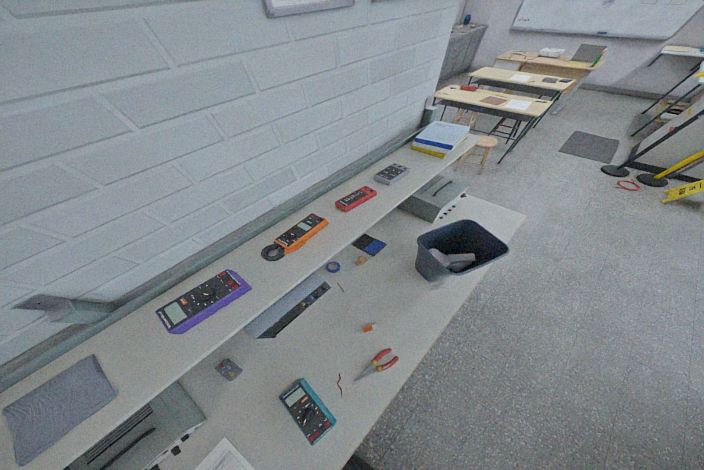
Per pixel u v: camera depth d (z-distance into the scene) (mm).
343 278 995
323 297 940
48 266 400
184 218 527
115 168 378
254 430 675
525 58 3383
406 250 1082
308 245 641
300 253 624
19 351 460
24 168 308
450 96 2526
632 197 2370
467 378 1386
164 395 666
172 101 373
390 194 772
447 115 3753
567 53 4082
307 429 644
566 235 2073
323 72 535
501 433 1222
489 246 815
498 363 1433
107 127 339
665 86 3752
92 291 485
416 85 845
